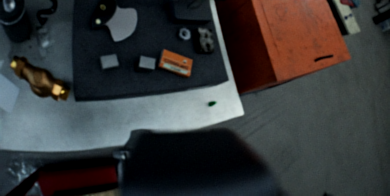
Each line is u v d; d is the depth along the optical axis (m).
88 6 0.406
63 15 0.408
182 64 0.503
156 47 0.494
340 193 1.794
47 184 0.402
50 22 0.374
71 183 0.506
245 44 0.921
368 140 2.695
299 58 0.953
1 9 0.215
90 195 0.309
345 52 1.328
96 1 0.426
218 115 0.603
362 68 3.723
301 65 0.937
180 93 0.557
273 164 1.525
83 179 0.566
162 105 0.502
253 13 0.908
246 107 1.668
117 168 0.066
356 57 3.755
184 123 0.518
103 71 0.372
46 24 0.363
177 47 0.537
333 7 3.240
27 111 0.241
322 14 1.351
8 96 0.215
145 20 0.505
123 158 0.068
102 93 0.348
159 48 0.498
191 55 0.556
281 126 1.807
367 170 2.315
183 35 0.568
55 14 0.391
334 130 2.290
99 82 0.354
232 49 0.973
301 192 1.522
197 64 0.555
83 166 0.677
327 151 2.026
